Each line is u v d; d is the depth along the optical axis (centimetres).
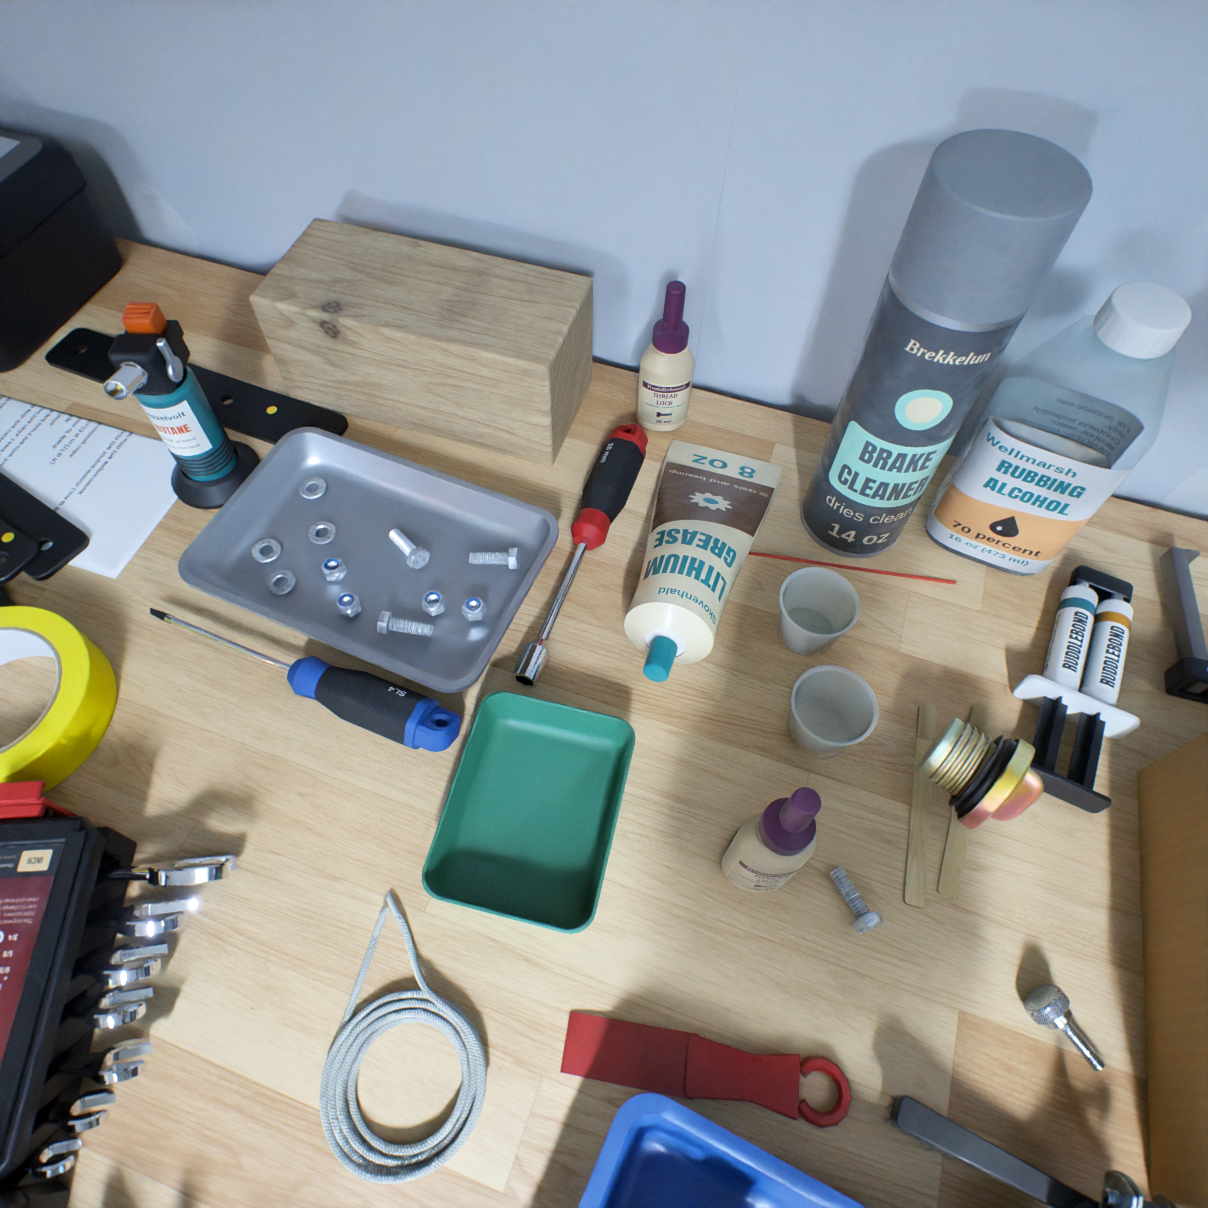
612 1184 32.7
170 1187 34.2
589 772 43.6
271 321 51.5
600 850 41.0
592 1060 36.6
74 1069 34.1
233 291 64.0
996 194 32.2
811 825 34.4
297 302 50.1
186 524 52.1
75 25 54.5
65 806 42.5
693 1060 36.2
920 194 34.3
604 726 43.3
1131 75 37.3
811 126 43.8
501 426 53.0
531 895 40.3
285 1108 35.7
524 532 51.3
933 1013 38.0
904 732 45.3
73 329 61.5
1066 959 39.3
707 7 40.8
